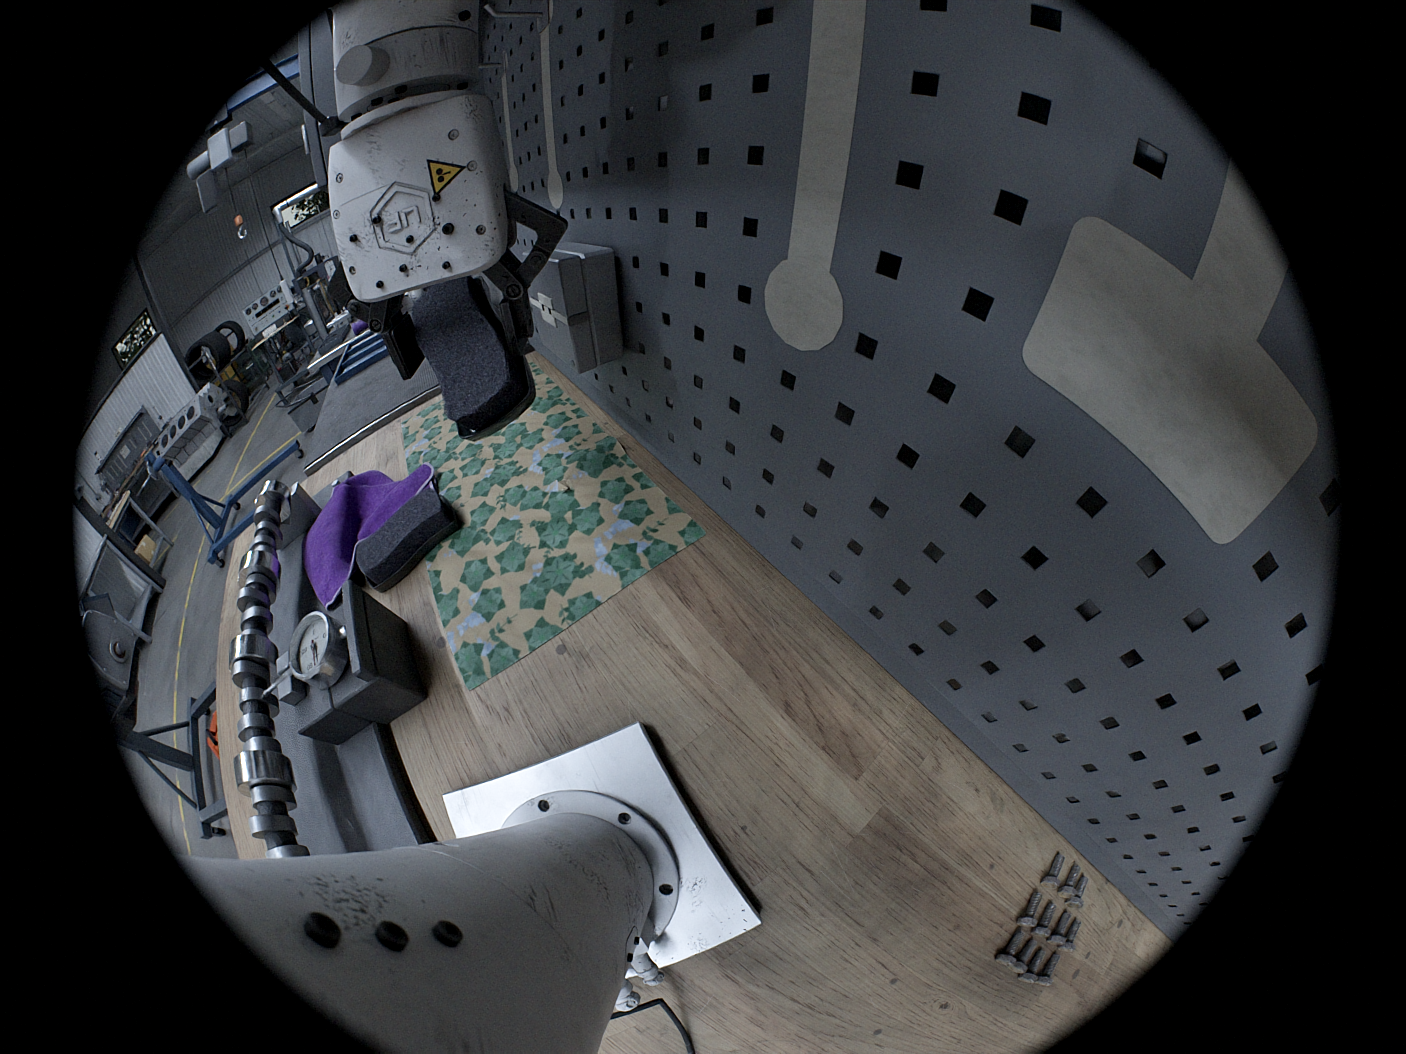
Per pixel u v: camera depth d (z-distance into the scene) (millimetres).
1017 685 144
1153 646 70
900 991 83
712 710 243
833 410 172
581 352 272
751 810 196
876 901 143
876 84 59
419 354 189
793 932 134
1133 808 72
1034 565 158
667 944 122
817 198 109
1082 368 71
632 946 76
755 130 103
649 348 275
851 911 140
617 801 181
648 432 360
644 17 73
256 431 2131
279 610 226
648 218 187
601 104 141
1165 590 63
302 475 1629
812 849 176
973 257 82
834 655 271
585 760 202
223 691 148
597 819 167
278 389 2213
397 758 186
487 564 311
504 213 127
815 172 102
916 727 228
